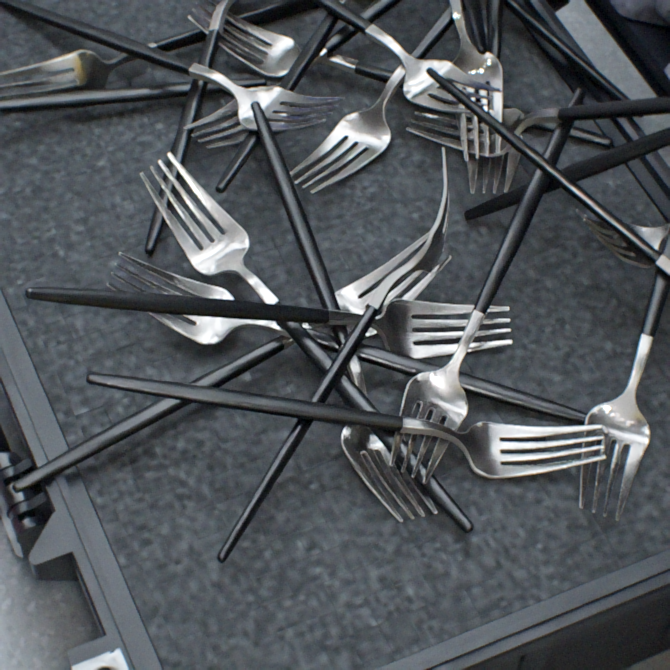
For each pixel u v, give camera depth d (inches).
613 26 33.24
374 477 27.77
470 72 32.21
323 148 31.80
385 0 33.15
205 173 31.50
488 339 29.45
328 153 31.87
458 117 31.99
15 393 28.31
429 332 29.51
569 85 33.03
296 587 26.57
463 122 31.90
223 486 27.60
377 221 30.94
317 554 26.91
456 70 31.57
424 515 26.79
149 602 26.35
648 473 27.95
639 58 32.76
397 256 29.82
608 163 29.37
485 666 25.84
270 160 29.82
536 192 29.59
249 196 31.21
